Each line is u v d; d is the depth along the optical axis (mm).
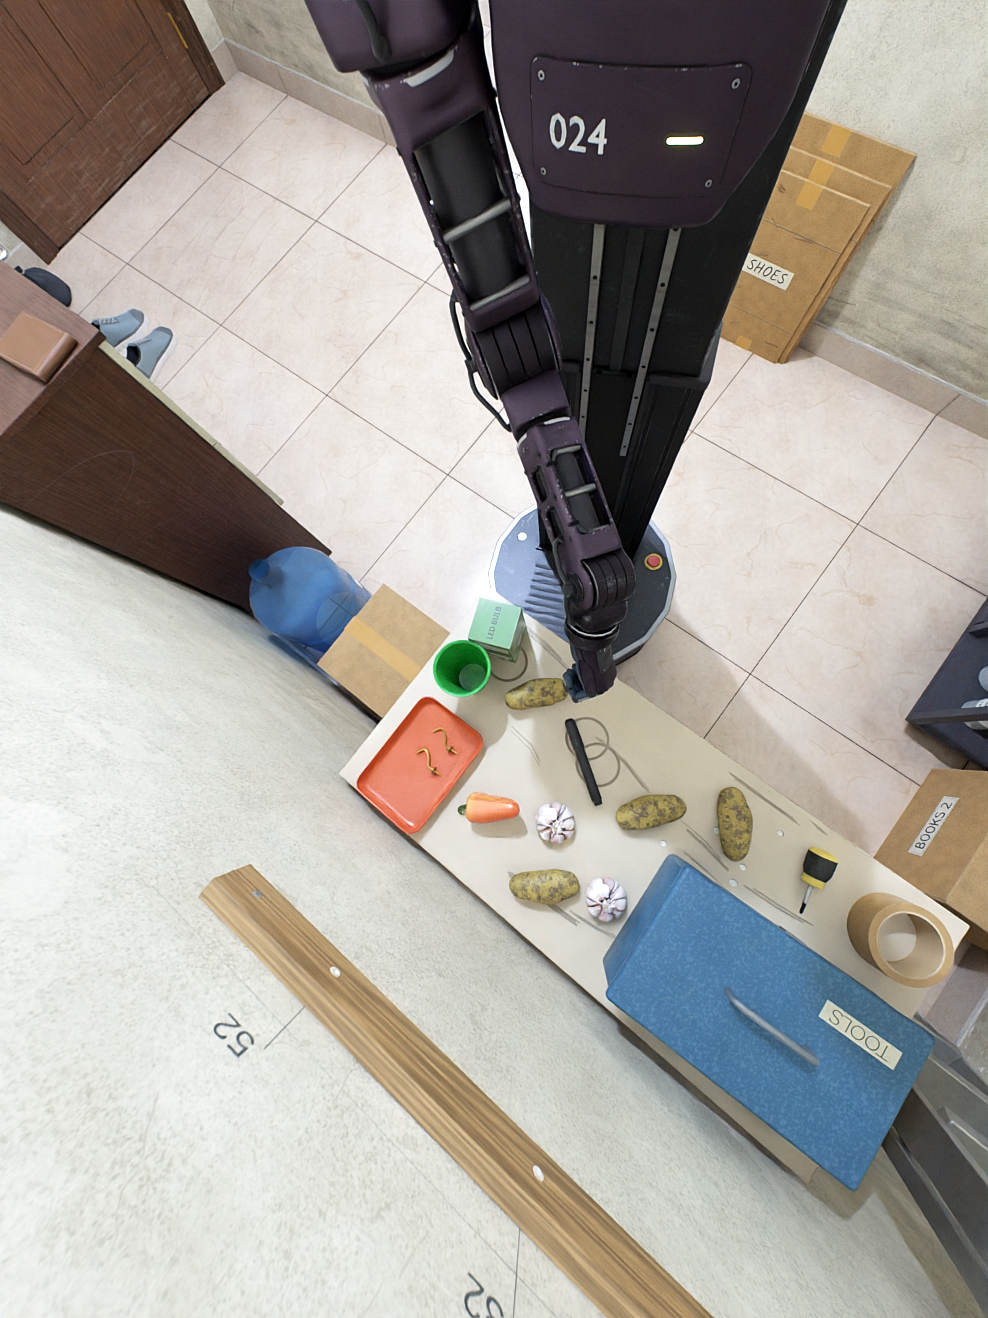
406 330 1858
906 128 1106
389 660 1328
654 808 688
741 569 1538
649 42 241
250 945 365
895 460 1553
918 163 1139
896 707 1411
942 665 1352
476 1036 456
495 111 319
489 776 755
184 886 378
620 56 249
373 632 1349
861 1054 551
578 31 245
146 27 1963
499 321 451
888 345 1496
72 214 2105
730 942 587
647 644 1525
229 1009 312
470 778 758
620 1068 585
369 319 1887
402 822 748
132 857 369
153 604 968
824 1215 604
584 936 697
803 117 1190
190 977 314
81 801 384
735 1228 463
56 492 911
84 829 361
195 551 1241
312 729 946
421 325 1855
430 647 1324
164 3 1957
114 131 2058
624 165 292
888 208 1237
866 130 1148
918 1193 585
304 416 1832
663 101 260
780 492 1574
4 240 1995
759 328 1605
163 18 1979
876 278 1374
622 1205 391
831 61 1094
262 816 544
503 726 768
